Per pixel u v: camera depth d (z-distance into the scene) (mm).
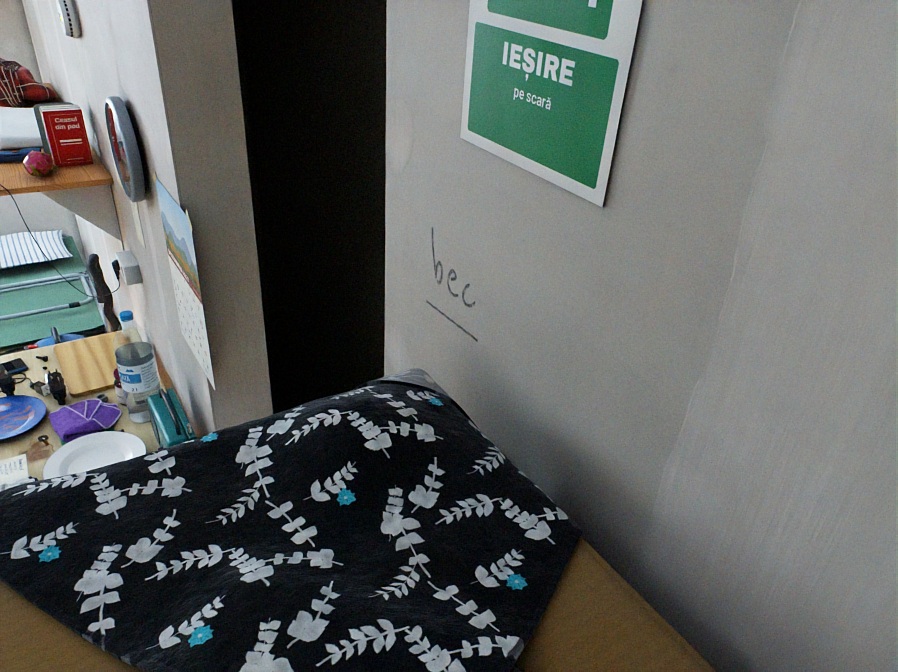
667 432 396
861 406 296
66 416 1943
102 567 373
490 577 381
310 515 409
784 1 283
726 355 348
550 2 391
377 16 2730
